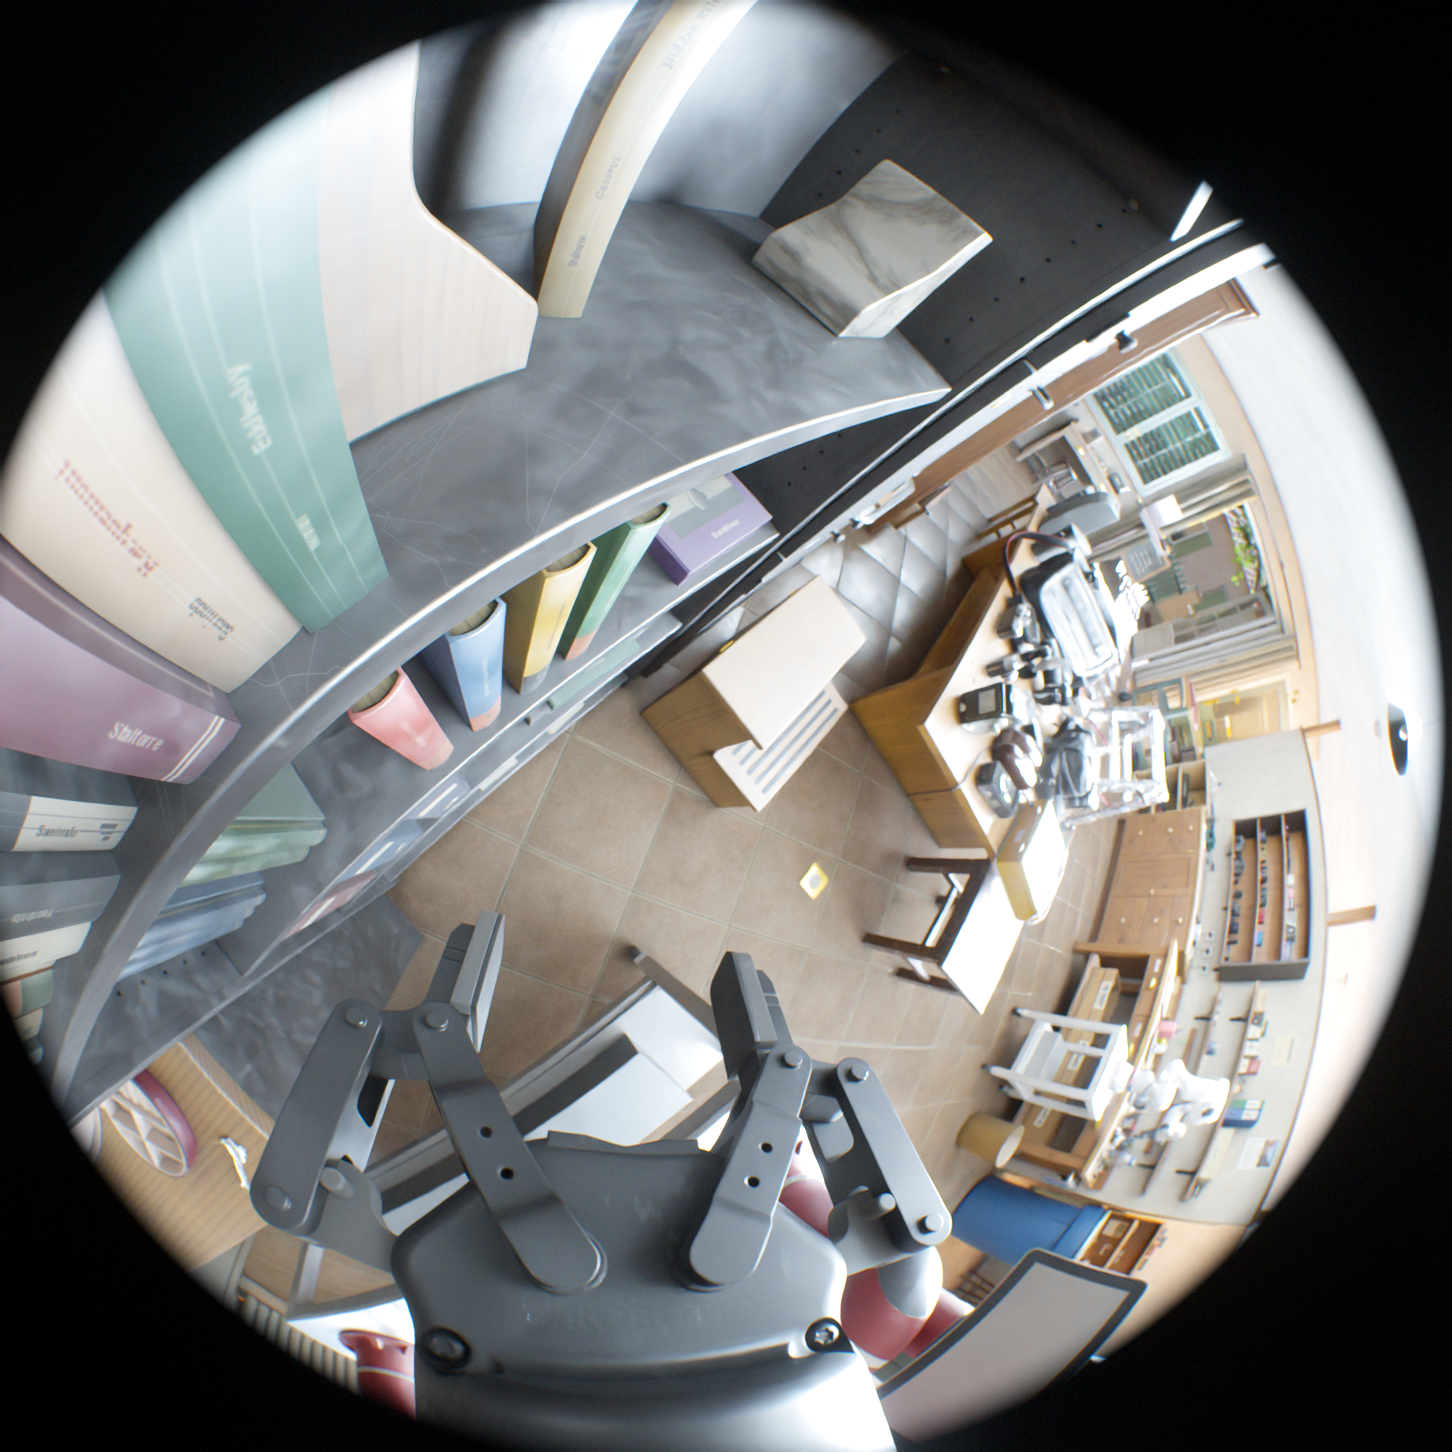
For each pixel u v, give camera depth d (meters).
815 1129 0.091
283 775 0.256
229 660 0.066
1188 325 0.354
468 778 0.636
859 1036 1.357
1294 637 1.687
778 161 0.172
